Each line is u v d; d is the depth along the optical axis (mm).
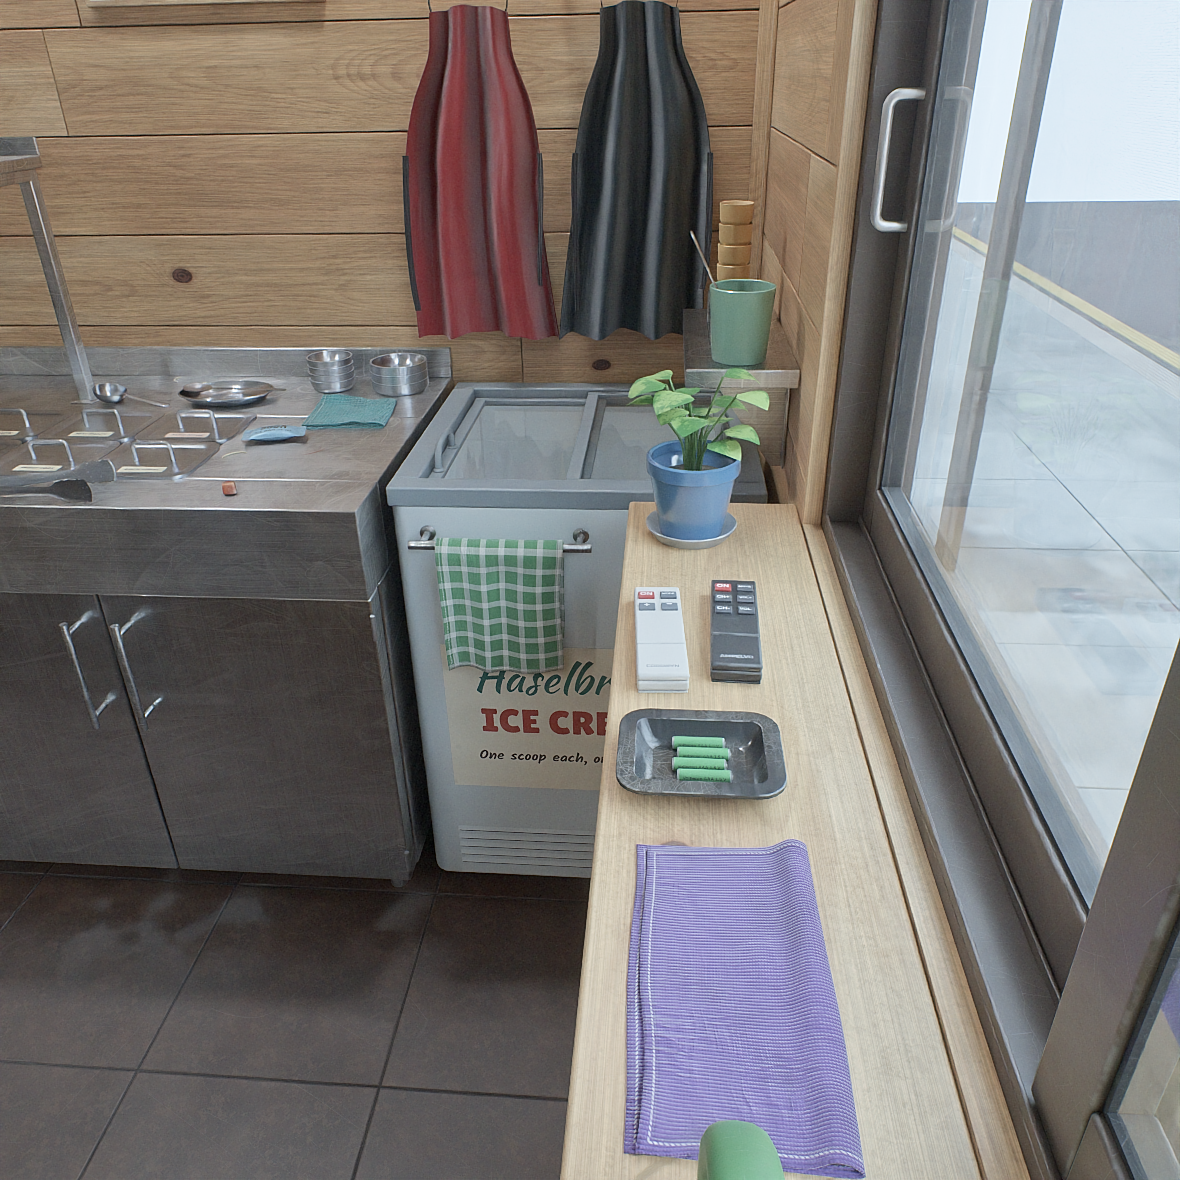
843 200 1008
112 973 1706
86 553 1453
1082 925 534
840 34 1005
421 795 1803
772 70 1654
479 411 1841
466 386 1916
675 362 1942
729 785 734
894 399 1026
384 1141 1429
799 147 1307
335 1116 1464
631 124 1678
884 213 990
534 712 1637
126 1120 1465
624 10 1584
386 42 1709
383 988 1667
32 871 1930
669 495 1111
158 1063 1549
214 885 1887
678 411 1074
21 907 1846
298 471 1523
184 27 1725
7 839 1784
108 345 2025
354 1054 1556
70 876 1916
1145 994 401
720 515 1132
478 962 1712
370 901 1843
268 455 1590
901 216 990
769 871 677
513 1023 1601
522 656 1505
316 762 1631
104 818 1737
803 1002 577
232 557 1435
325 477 1498
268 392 1837
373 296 1929
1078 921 539
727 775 755
